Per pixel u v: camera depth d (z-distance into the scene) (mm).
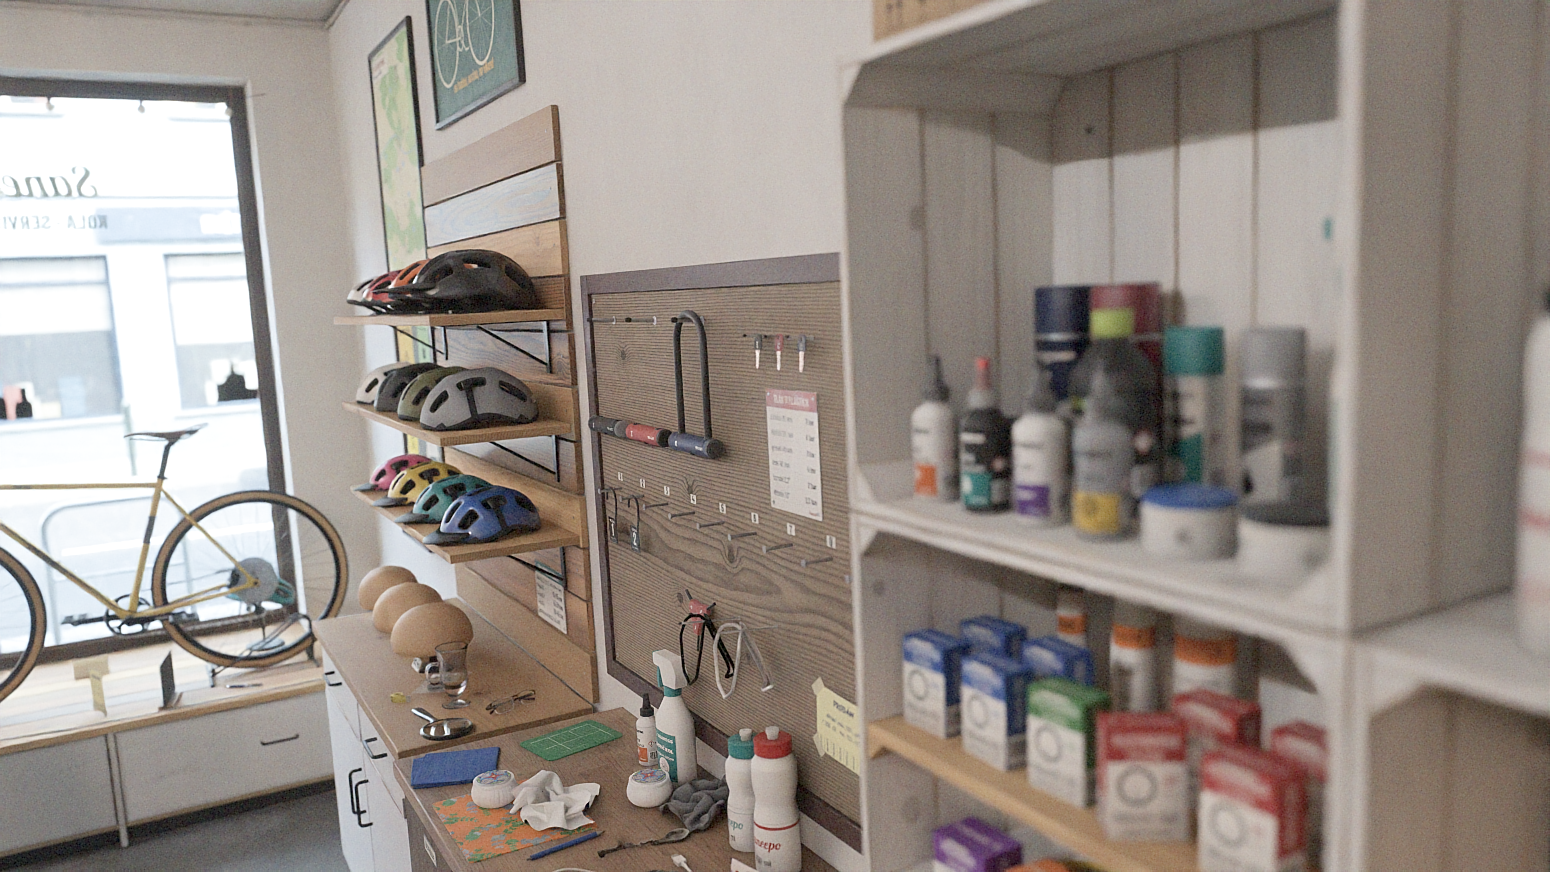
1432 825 730
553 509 2792
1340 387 676
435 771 2244
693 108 1962
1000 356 1218
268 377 4930
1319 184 960
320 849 3880
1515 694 607
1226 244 1045
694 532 2089
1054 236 1233
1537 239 750
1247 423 944
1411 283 686
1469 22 691
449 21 3149
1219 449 1010
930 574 1199
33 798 3800
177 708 4007
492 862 1883
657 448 2194
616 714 2520
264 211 4679
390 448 4541
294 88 4692
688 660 2175
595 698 2693
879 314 1135
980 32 954
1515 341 749
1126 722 905
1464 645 669
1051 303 1140
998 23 923
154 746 3966
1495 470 751
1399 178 671
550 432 2587
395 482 3167
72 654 4663
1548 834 805
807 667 1781
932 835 1233
